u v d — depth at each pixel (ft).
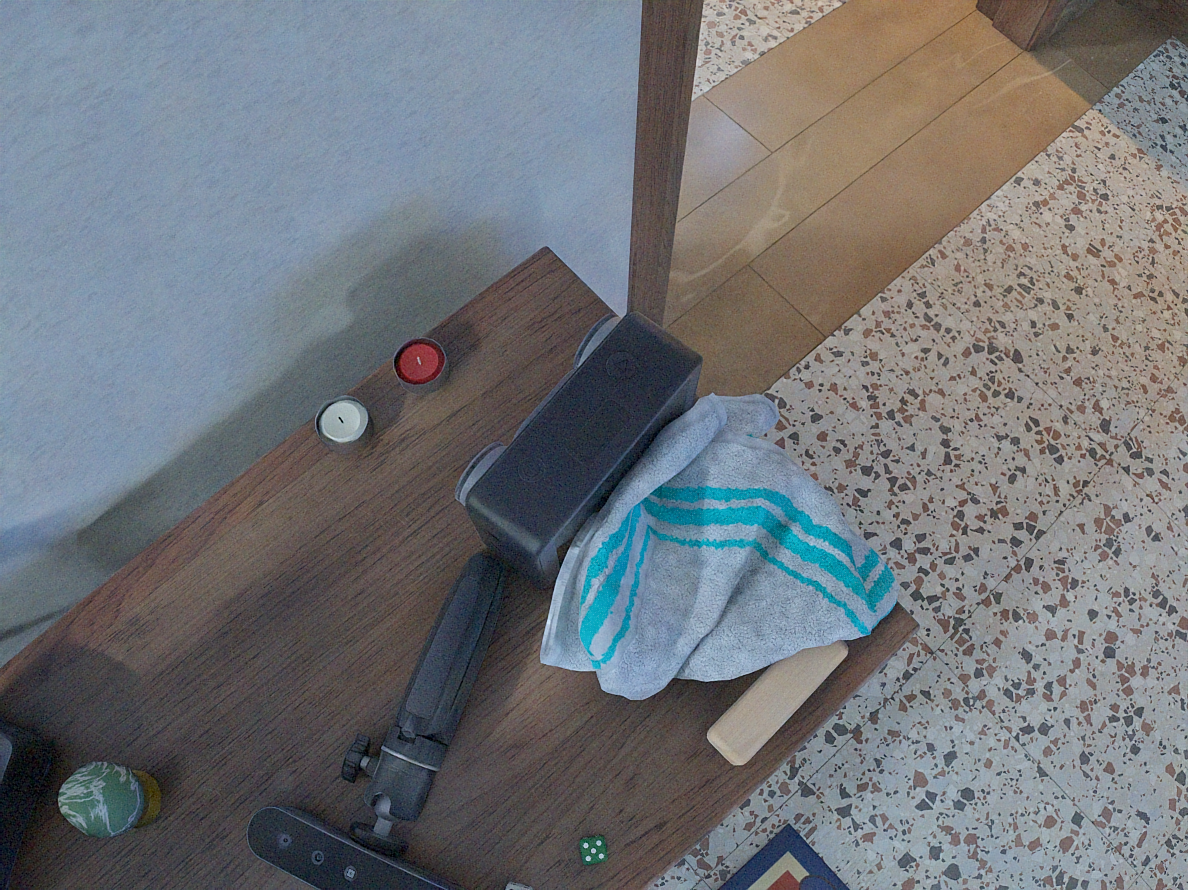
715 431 1.851
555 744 1.786
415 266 2.243
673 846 1.709
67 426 1.742
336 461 2.012
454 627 1.753
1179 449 3.738
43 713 1.802
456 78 1.807
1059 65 4.586
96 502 2.003
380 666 1.845
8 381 1.529
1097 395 3.839
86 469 1.889
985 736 3.314
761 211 4.198
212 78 1.379
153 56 1.263
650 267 3.240
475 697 1.821
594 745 1.784
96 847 1.699
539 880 1.688
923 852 3.162
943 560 3.576
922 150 4.340
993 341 3.940
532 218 2.464
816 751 3.313
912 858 3.155
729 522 1.818
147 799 1.697
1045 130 4.403
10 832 1.618
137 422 1.906
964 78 4.528
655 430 1.792
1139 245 4.140
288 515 1.967
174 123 1.392
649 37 2.117
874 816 3.218
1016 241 4.140
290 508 1.973
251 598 1.899
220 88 1.407
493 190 2.226
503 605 1.891
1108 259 4.107
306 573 1.919
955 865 3.139
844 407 3.827
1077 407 3.818
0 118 1.143
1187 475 3.692
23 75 1.121
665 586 1.797
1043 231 4.163
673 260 4.101
